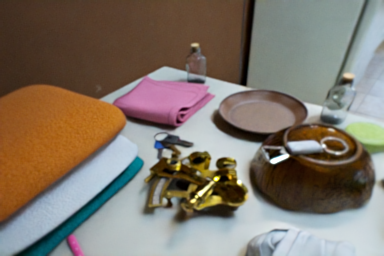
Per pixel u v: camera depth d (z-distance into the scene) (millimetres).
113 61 1072
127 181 402
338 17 1396
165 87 597
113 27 1009
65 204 318
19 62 815
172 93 576
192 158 366
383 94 2102
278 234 304
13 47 786
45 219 303
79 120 344
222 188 356
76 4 871
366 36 1393
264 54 1746
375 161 425
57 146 314
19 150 301
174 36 1277
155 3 1111
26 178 285
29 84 864
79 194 329
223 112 523
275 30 1614
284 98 550
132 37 1094
